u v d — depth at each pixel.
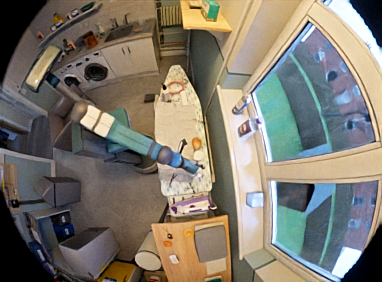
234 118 0.782
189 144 0.892
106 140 0.714
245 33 0.397
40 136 1.410
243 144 0.745
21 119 0.951
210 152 1.338
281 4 0.209
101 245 0.903
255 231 0.608
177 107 0.953
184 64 2.179
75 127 0.472
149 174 1.635
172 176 0.810
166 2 1.081
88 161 1.539
